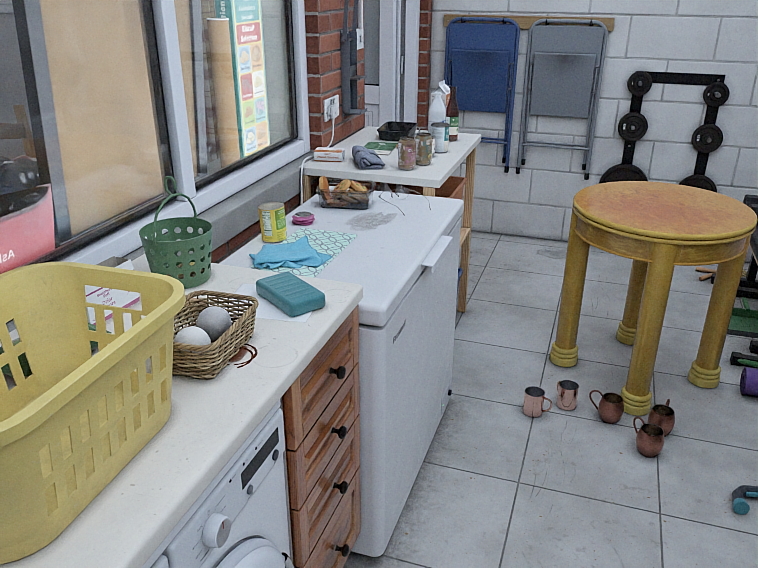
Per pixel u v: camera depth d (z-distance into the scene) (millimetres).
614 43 3812
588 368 2979
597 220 2511
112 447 966
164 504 944
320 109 2718
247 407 1152
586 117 3982
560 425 2608
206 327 1300
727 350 3121
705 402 2747
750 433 2564
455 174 4413
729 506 2216
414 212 2256
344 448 1667
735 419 2644
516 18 3908
